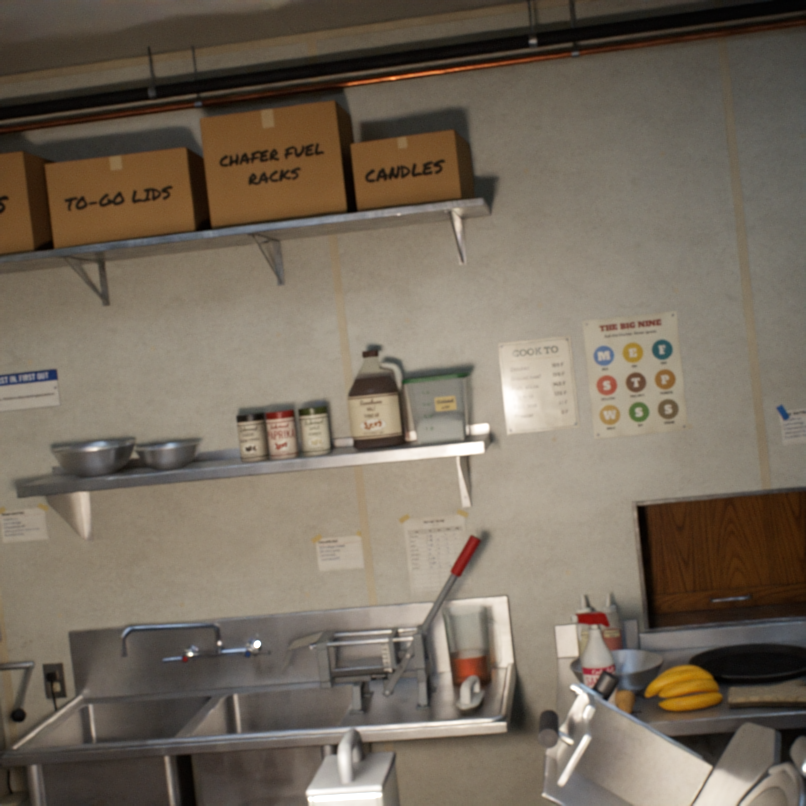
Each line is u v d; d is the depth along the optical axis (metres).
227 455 4.151
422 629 3.774
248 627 4.150
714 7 3.906
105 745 3.632
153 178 3.819
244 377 4.146
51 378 4.223
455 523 4.080
